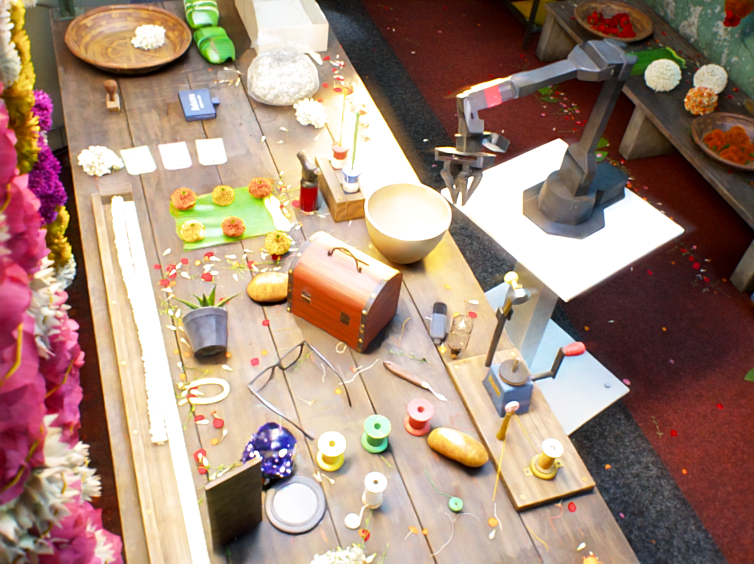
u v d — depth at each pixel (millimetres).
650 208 2038
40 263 416
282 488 1321
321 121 2033
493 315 1652
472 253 2822
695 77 3214
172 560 1216
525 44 3835
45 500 351
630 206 2035
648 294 2772
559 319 2643
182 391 1442
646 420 2395
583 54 1675
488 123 3397
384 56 3684
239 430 1401
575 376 2466
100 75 2108
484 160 1617
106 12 2244
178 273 1645
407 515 1321
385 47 3741
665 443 2344
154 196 1800
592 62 1654
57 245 790
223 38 2199
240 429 1402
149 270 1643
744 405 2473
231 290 1627
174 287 1617
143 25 2211
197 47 2250
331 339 1564
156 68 2118
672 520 2168
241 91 2122
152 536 1225
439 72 3641
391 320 1615
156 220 1747
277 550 1256
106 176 1832
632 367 2534
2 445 306
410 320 1620
